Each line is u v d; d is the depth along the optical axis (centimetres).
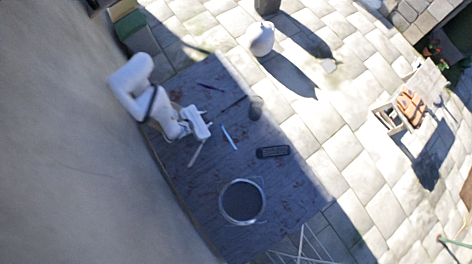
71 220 31.4
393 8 216.2
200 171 103.9
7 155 23.2
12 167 23.3
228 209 95.0
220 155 106.3
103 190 49.7
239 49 216.2
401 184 170.8
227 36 221.9
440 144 181.8
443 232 149.9
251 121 111.6
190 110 101.1
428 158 177.5
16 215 19.7
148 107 59.3
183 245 72.7
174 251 63.3
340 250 155.0
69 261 24.3
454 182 166.7
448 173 170.7
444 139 183.5
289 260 154.3
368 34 226.5
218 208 98.3
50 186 31.0
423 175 172.1
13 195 21.0
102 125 71.9
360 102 197.8
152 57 216.0
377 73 208.8
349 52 216.6
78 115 57.4
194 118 100.5
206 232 94.5
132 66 54.4
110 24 190.8
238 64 210.5
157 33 226.1
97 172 52.0
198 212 97.6
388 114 193.7
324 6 239.3
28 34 42.4
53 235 24.7
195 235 91.1
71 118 52.3
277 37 221.2
